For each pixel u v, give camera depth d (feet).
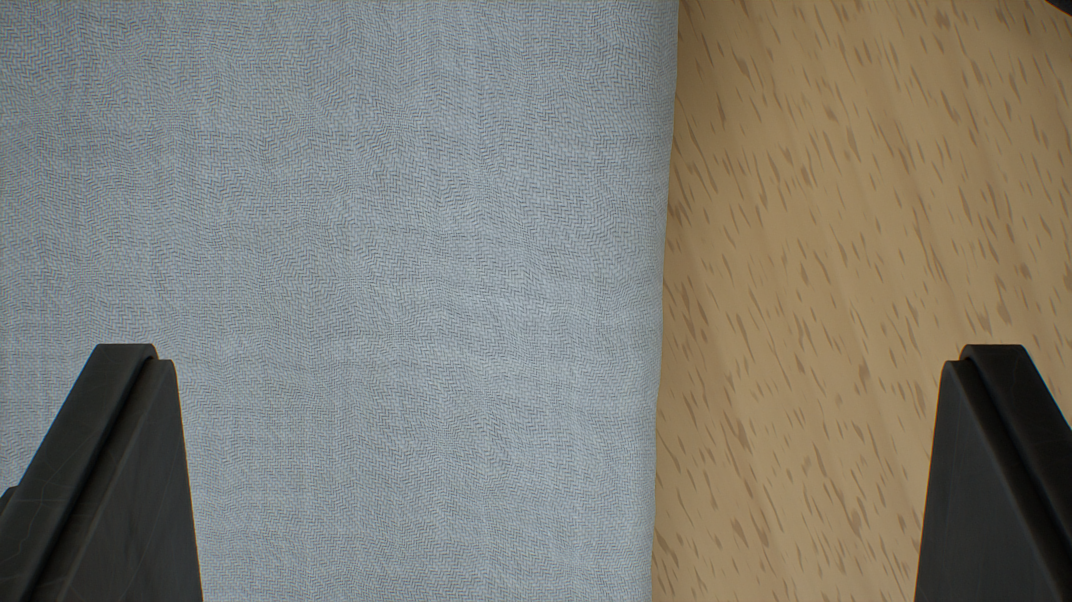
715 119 0.676
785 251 0.684
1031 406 0.400
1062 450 0.381
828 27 0.667
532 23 0.633
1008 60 0.666
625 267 0.647
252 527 0.709
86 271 0.694
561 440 0.674
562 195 0.644
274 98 0.677
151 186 0.687
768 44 0.670
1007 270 0.680
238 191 0.684
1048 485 0.367
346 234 0.685
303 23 0.672
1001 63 0.666
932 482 0.451
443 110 0.663
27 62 0.677
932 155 0.674
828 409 0.694
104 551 0.376
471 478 0.696
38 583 0.345
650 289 0.655
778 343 0.690
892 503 0.699
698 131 0.677
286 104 0.677
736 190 0.681
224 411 0.700
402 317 0.689
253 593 0.714
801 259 0.684
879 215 0.679
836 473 0.698
